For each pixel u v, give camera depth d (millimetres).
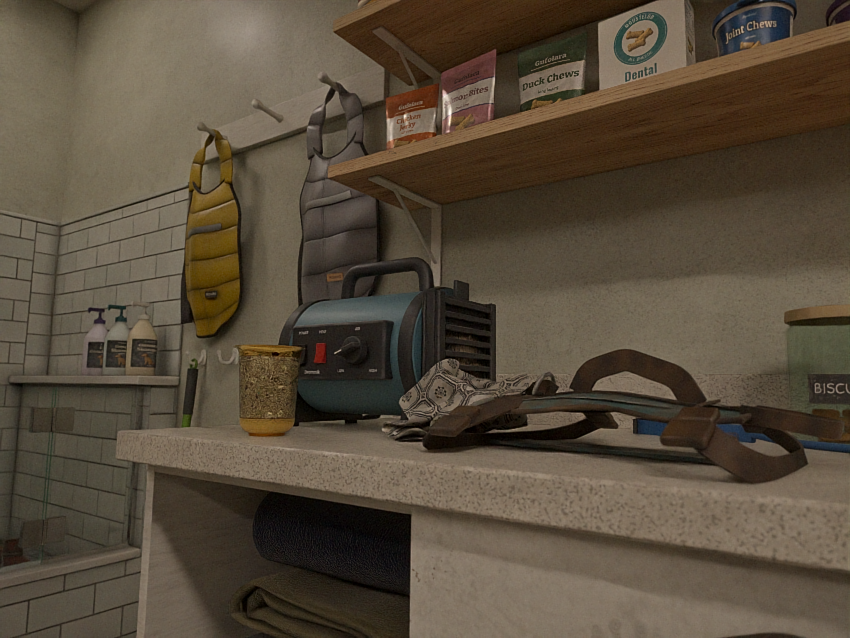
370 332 803
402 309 815
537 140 922
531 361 1100
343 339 830
